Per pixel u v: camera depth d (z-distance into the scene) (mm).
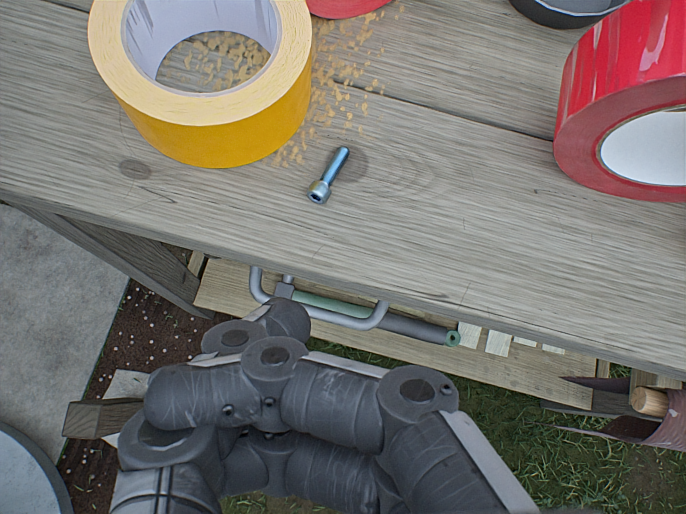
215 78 309
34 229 1050
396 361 1039
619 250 303
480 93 323
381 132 309
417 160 307
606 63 233
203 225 284
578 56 257
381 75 320
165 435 106
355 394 106
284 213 290
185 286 777
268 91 252
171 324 1028
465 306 285
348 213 294
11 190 280
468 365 856
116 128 295
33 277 1025
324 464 119
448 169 307
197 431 108
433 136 312
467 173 307
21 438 924
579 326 288
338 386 108
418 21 333
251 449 122
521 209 304
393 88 318
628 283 298
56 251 1042
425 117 315
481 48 332
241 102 250
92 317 1014
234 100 250
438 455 92
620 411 779
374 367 115
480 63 329
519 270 294
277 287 834
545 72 331
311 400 108
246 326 144
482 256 294
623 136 293
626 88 220
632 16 230
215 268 861
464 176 306
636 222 309
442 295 286
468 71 326
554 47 337
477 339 864
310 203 293
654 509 1015
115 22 255
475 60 329
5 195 291
